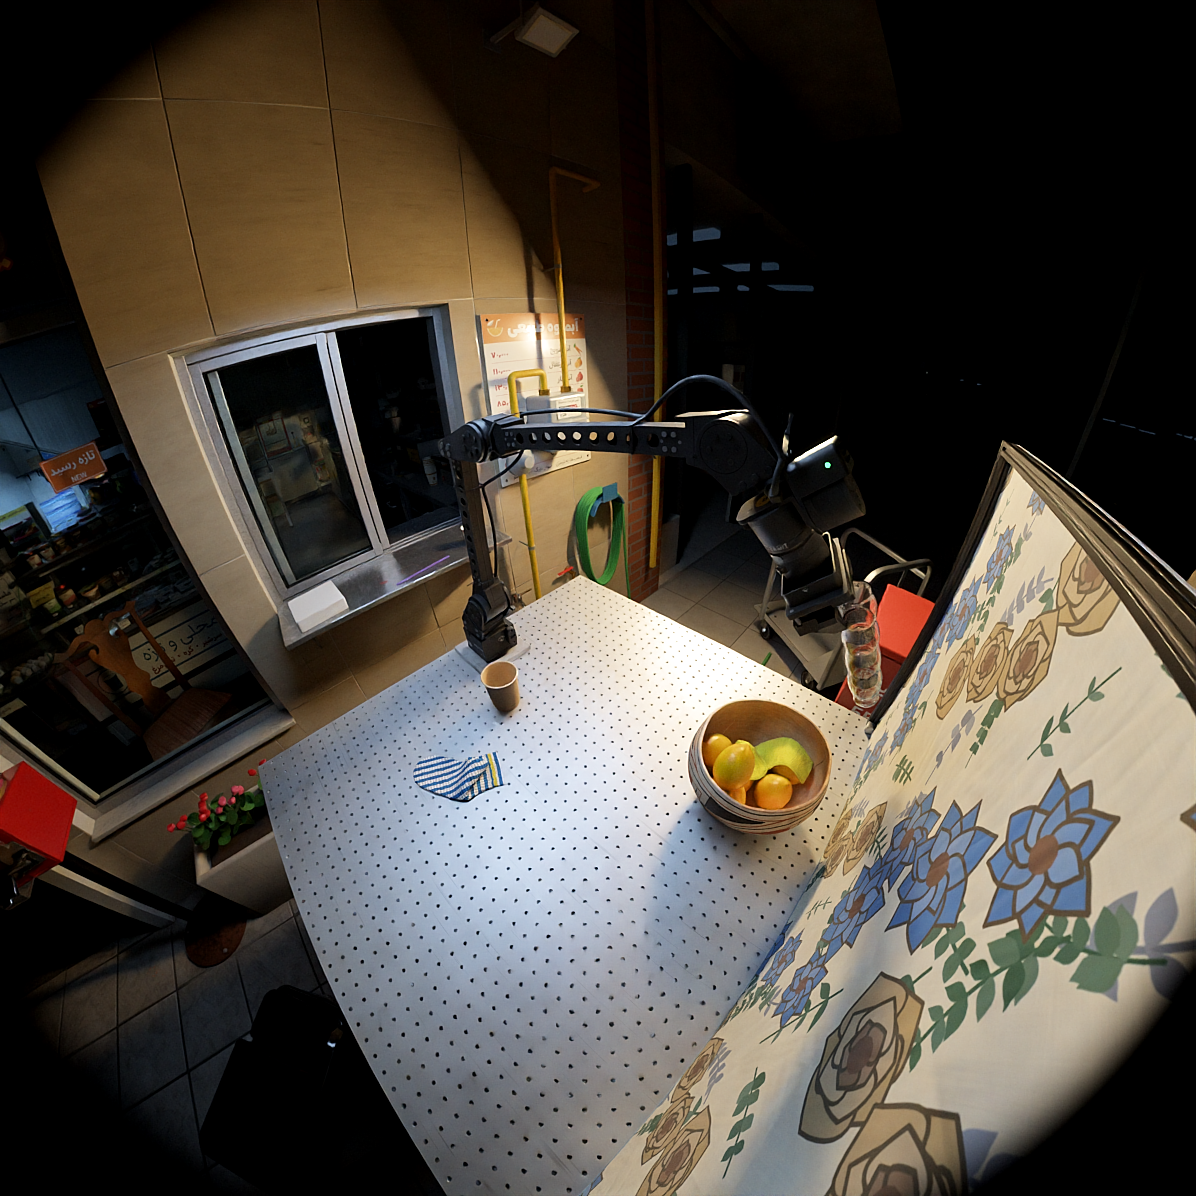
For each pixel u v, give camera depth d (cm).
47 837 43.3
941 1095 6.2
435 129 68.9
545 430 48.1
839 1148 7.5
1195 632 5.3
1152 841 5.2
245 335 70.0
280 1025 49.9
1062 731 12.5
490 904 48.6
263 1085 39.1
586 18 67.3
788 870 49.4
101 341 44.4
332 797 62.4
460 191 84.8
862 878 29.5
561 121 88.4
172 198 40.7
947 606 49.5
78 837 63.4
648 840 56.8
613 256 134.4
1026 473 25.2
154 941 79.0
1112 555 11.0
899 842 26.6
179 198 41.7
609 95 91.2
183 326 56.4
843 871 36.1
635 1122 24.1
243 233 55.4
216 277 56.4
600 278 136.0
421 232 85.1
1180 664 5.6
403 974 38.7
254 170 48.8
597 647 96.7
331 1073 32.2
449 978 39.6
